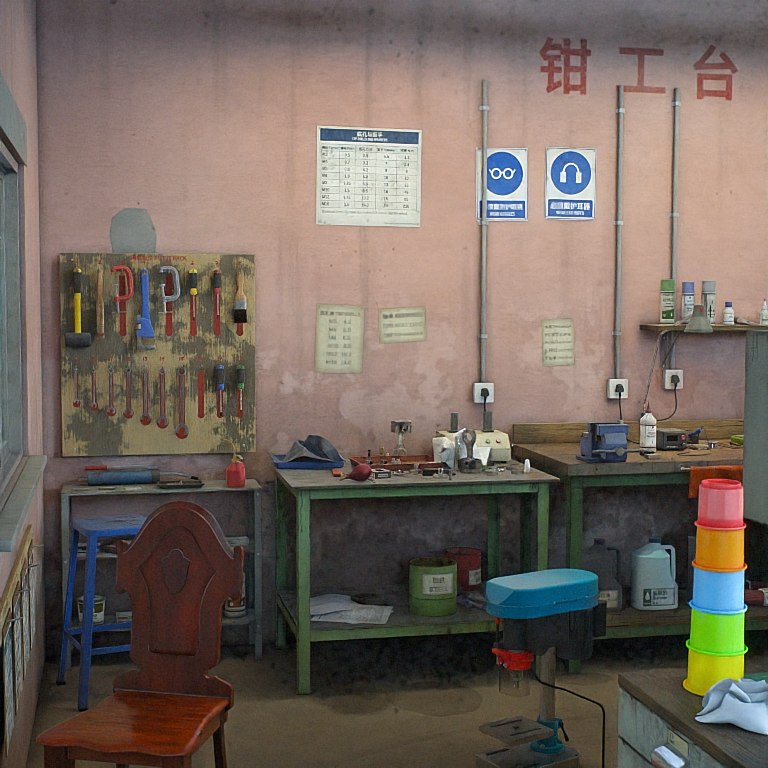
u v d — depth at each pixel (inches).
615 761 161.18
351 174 213.92
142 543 135.02
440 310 218.91
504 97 218.85
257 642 205.88
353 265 215.15
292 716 178.15
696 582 80.57
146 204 207.17
